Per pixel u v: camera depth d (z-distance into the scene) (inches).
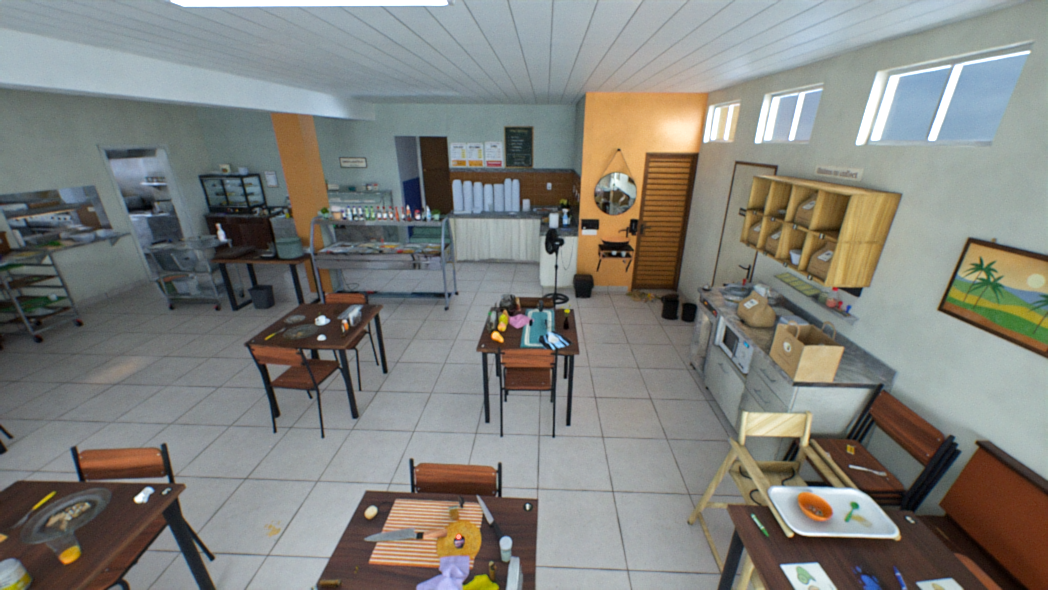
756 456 108.72
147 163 297.69
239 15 77.57
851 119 105.59
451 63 126.21
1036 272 64.68
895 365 91.05
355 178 296.15
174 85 128.42
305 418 130.76
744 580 72.41
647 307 218.80
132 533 61.89
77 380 150.31
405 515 65.02
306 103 199.00
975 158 74.91
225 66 134.11
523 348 117.18
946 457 75.15
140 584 82.03
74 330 188.92
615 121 206.05
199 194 286.44
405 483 106.39
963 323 76.49
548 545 90.41
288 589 81.29
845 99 107.85
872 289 97.82
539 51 108.10
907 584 55.44
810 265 106.61
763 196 135.64
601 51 107.62
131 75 115.09
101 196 223.24
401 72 143.98
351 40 96.94
